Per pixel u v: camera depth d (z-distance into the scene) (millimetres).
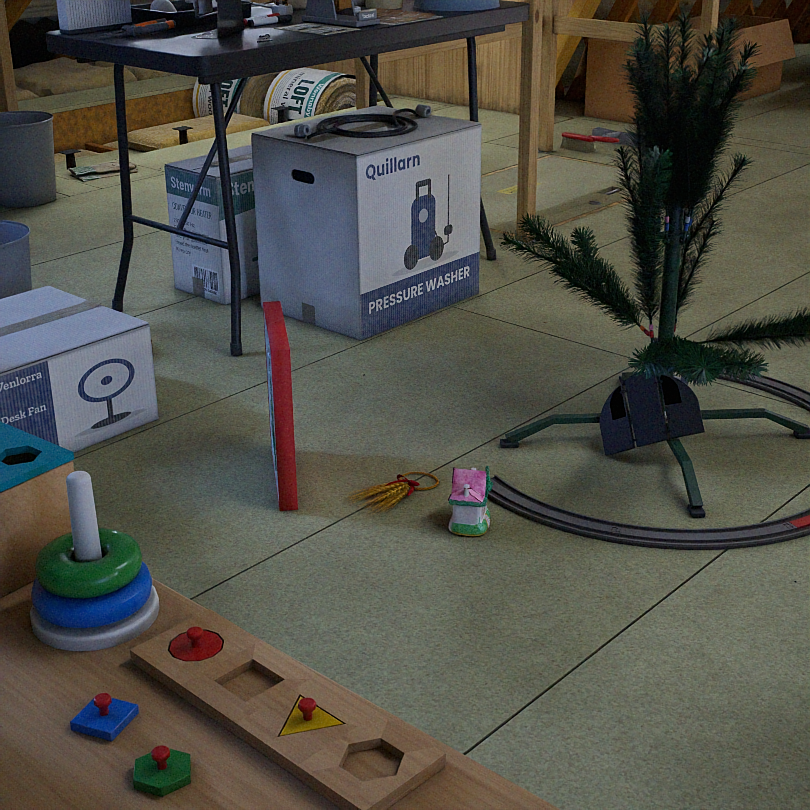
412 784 979
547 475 2546
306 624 2072
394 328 3312
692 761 1759
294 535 2336
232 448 2670
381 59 4322
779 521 2354
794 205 4368
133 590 1172
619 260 3823
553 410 2833
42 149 4387
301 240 3263
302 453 2646
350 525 2368
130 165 4873
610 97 5655
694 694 1895
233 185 3391
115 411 2710
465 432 2732
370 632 2050
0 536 1217
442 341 3224
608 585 2172
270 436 2722
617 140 5002
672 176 2407
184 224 3224
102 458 2633
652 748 1784
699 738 1803
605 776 1732
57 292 2898
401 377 3012
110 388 2684
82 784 993
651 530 2330
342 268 3193
